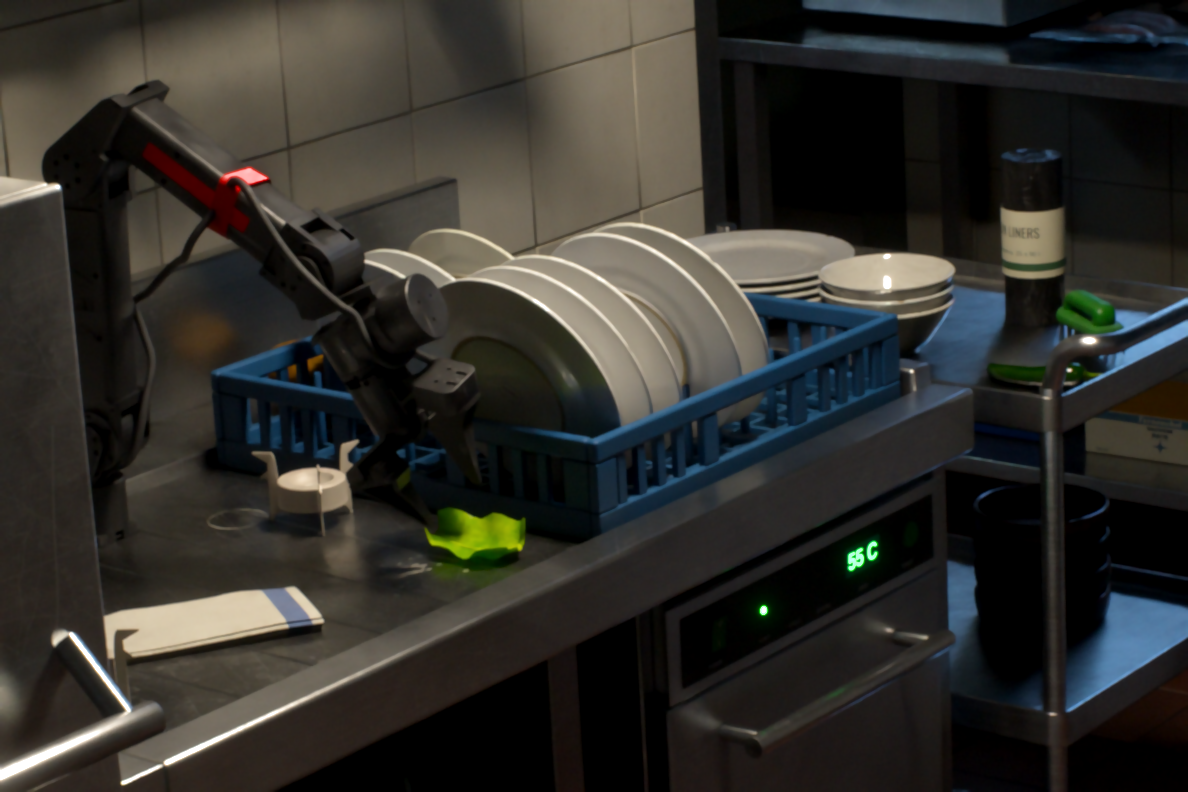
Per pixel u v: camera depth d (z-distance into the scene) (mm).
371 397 3149
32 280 2513
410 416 3158
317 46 3806
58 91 3514
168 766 2728
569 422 3273
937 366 3811
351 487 3163
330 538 3296
